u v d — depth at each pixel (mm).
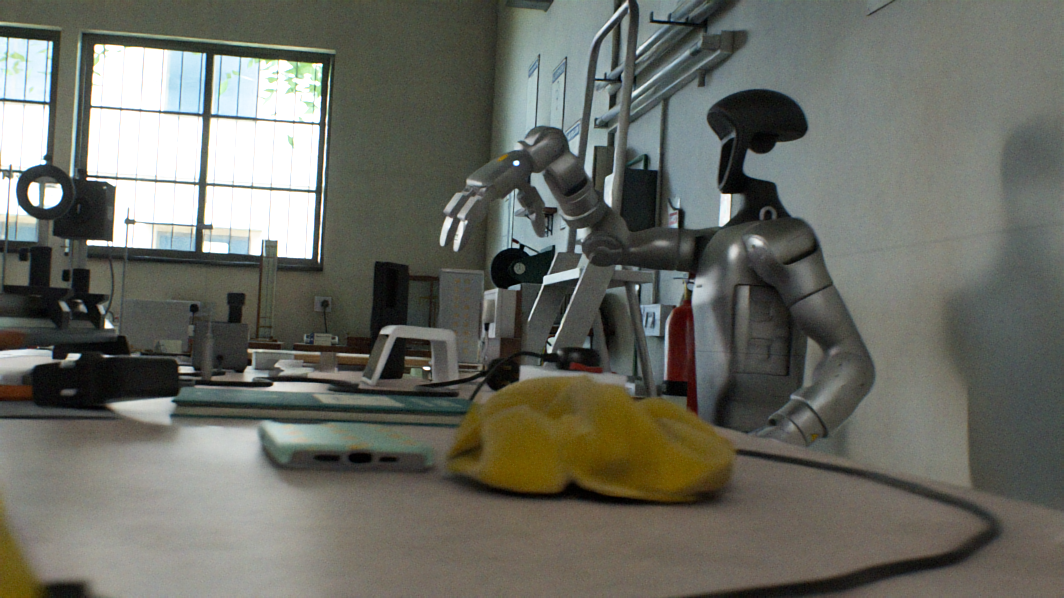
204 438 727
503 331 2195
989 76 1834
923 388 1981
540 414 559
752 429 1712
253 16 7523
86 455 605
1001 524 525
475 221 1769
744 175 1747
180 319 5579
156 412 914
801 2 2605
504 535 426
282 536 400
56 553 351
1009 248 1753
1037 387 1665
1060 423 1609
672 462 532
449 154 7684
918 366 2002
